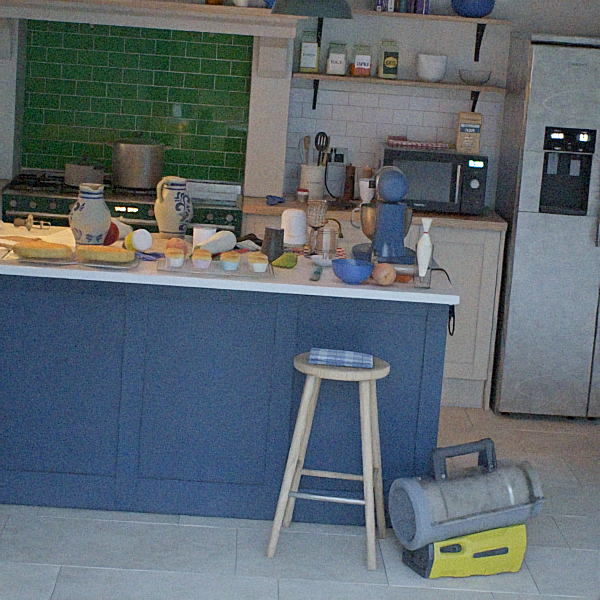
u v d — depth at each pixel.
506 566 5.652
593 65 7.577
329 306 5.935
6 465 6.011
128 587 5.289
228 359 5.967
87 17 7.639
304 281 5.745
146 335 5.944
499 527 5.648
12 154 8.001
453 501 5.518
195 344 5.954
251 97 7.985
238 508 6.052
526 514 5.635
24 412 5.980
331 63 8.109
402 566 5.680
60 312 5.922
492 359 7.948
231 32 7.680
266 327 5.951
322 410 6.008
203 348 5.958
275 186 8.061
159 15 7.604
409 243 7.851
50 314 5.922
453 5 8.075
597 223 7.701
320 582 5.463
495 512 5.547
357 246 6.424
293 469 5.649
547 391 7.830
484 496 5.560
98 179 7.821
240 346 5.960
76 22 7.657
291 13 5.876
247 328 5.950
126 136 8.292
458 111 8.315
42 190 7.768
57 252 5.714
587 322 7.779
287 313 5.935
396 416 6.019
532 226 7.695
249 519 6.069
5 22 7.727
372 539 5.614
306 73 8.097
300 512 6.061
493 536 5.604
